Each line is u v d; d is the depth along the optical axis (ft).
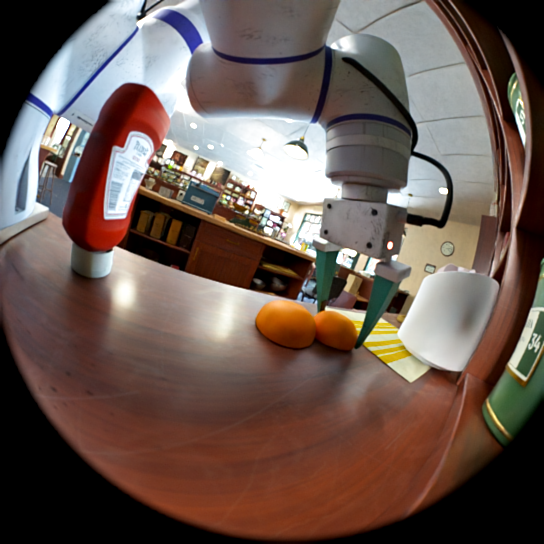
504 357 0.255
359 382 0.420
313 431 0.216
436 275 0.722
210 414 0.190
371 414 0.280
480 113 2.306
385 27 1.770
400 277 0.459
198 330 0.411
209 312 0.526
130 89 0.203
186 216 5.693
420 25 1.120
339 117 0.466
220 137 13.604
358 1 1.229
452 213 8.838
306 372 0.417
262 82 0.356
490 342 0.361
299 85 0.392
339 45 0.384
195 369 0.279
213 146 16.433
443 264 9.568
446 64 1.779
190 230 4.396
